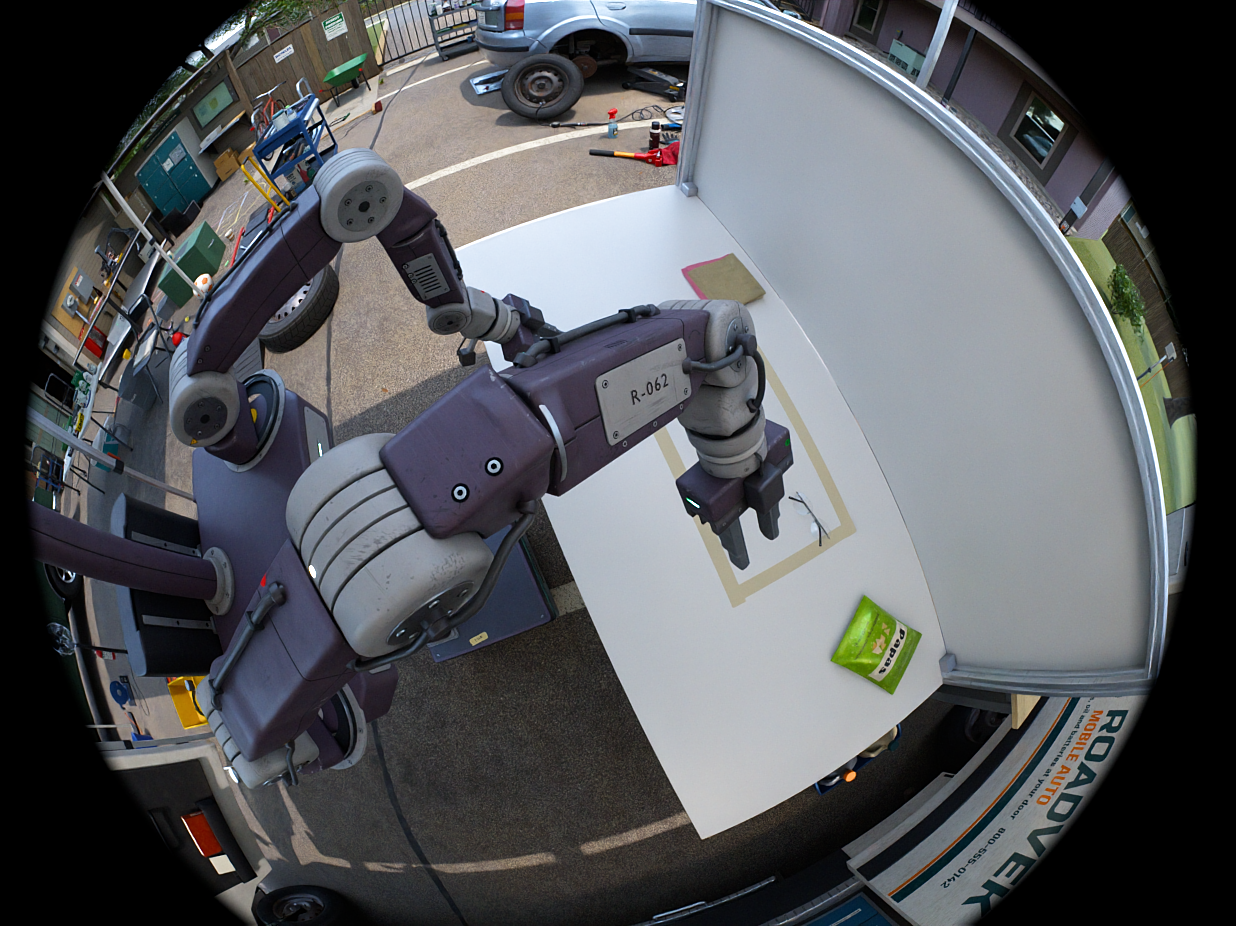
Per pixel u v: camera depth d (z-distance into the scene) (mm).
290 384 1763
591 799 1270
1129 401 171
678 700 770
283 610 161
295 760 202
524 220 2014
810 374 968
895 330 688
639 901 1082
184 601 295
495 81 2684
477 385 185
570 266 1056
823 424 932
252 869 443
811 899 641
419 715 1357
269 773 173
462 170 2190
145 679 1163
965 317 497
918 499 792
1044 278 290
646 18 1751
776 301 1029
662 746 740
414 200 347
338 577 149
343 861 1039
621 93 2513
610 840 1207
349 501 159
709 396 314
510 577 1285
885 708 737
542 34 1737
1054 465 383
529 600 1266
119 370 1970
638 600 829
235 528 372
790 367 973
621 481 896
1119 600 203
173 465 1643
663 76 2332
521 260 1066
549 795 1274
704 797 700
